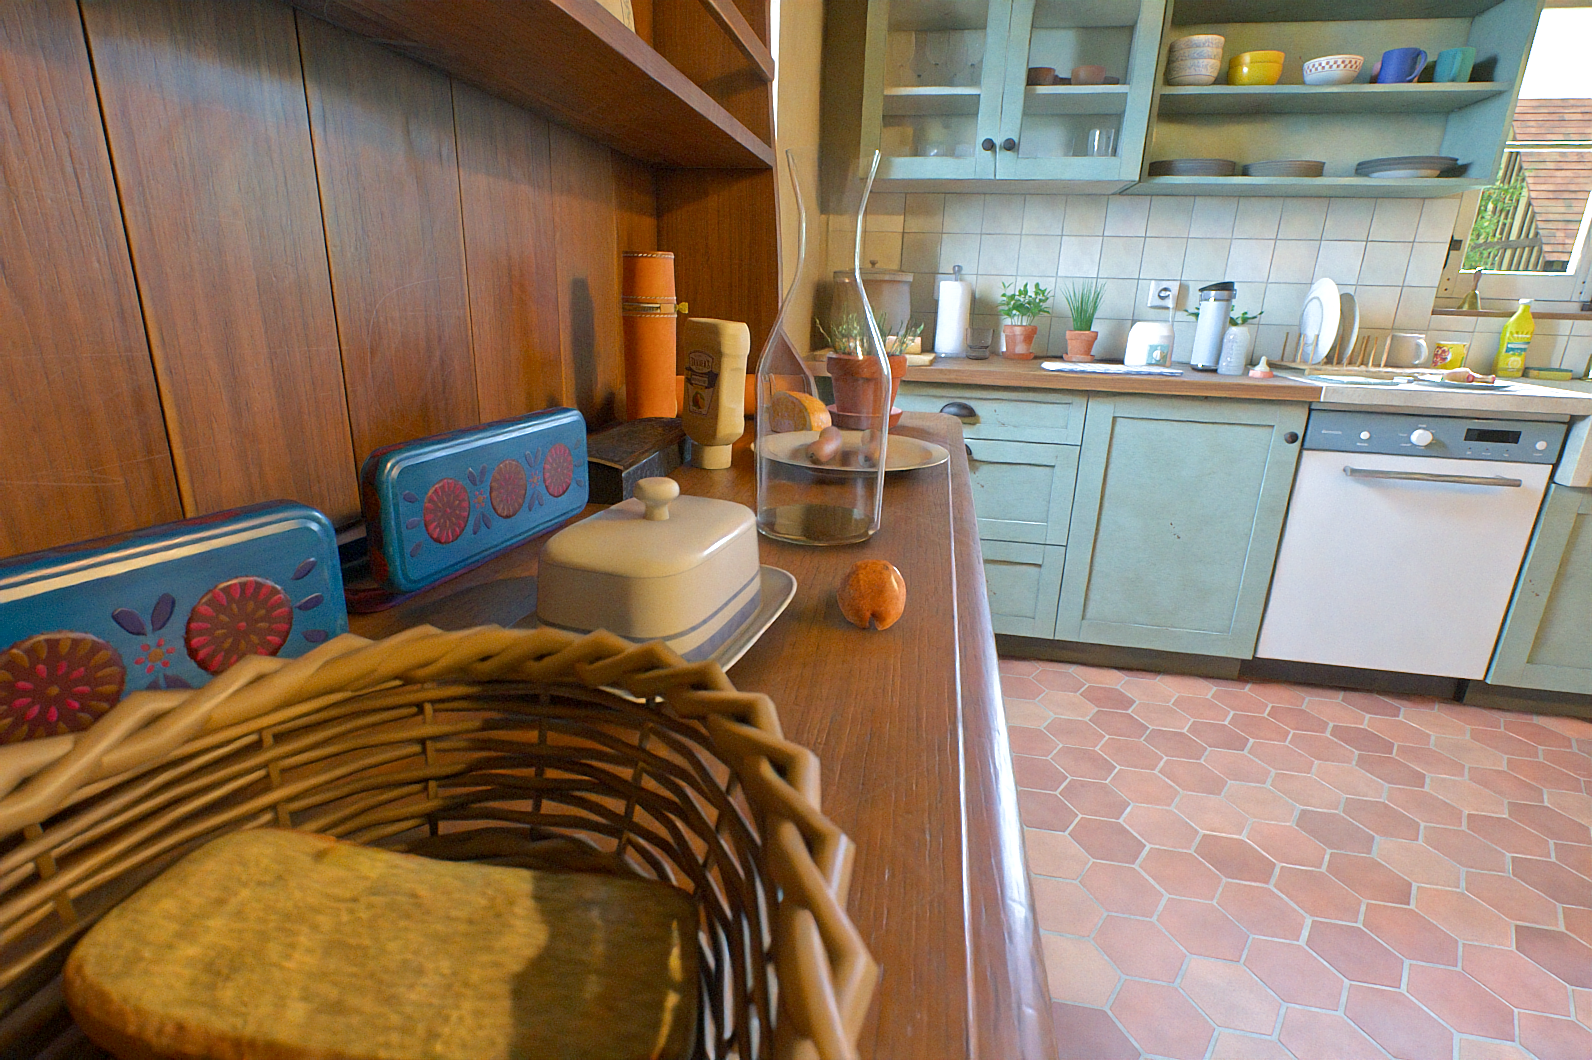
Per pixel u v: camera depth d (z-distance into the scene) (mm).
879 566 429
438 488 432
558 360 881
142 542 259
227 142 457
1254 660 2386
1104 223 2547
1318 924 1449
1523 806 1814
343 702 233
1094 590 2322
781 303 1165
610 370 1024
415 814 239
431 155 637
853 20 2519
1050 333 2668
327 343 545
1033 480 2264
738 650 370
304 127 511
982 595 500
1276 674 2386
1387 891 1537
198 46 435
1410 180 2124
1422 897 1524
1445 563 2121
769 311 1150
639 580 336
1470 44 2215
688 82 717
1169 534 2235
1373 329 2486
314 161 522
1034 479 2262
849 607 427
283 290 505
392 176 595
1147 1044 1205
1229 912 1471
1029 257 2613
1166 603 2293
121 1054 158
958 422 1168
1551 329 2398
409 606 439
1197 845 1650
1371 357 2291
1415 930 1442
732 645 388
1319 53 2301
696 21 1058
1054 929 1418
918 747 319
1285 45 2311
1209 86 2158
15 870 172
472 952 174
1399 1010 1277
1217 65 2186
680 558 346
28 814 171
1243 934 1420
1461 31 2226
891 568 431
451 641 241
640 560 340
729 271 1144
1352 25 2268
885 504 682
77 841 184
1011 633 2400
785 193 2104
